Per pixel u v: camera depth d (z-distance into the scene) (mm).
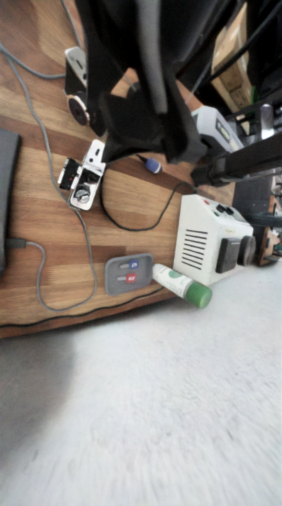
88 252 285
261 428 151
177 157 63
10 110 163
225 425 153
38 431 144
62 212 242
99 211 280
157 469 120
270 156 195
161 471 119
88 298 304
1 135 156
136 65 63
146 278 382
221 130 317
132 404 189
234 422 156
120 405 186
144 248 367
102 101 58
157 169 314
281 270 1329
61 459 127
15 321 229
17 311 228
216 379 229
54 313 269
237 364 260
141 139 66
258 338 344
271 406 174
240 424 153
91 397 194
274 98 913
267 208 1189
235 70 1162
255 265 1634
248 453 132
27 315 240
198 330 412
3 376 201
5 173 171
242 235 410
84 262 285
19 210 204
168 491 110
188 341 362
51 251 245
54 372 232
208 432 146
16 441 136
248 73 1979
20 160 188
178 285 309
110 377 238
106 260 312
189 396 199
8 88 155
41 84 173
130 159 292
